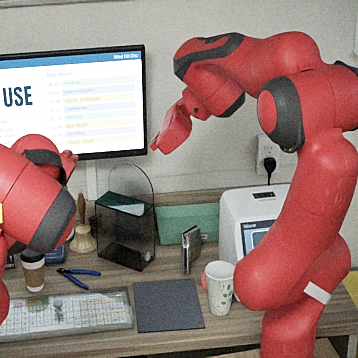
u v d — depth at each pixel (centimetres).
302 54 129.1
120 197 204.1
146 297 192.1
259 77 136.0
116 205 200.4
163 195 226.6
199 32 208.4
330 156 121.9
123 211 197.5
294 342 144.4
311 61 129.4
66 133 206.9
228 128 221.4
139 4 203.5
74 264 207.1
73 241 214.0
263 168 225.2
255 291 136.1
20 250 151.2
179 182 227.4
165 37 208.0
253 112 220.0
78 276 202.0
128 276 201.0
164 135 170.7
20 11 201.3
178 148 222.6
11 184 110.3
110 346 176.6
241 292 138.4
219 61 147.0
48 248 112.6
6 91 200.2
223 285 179.8
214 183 228.7
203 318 184.2
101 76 201.0
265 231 184.1
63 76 200.0
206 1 204.9
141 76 202.1
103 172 223.6
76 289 196.9
